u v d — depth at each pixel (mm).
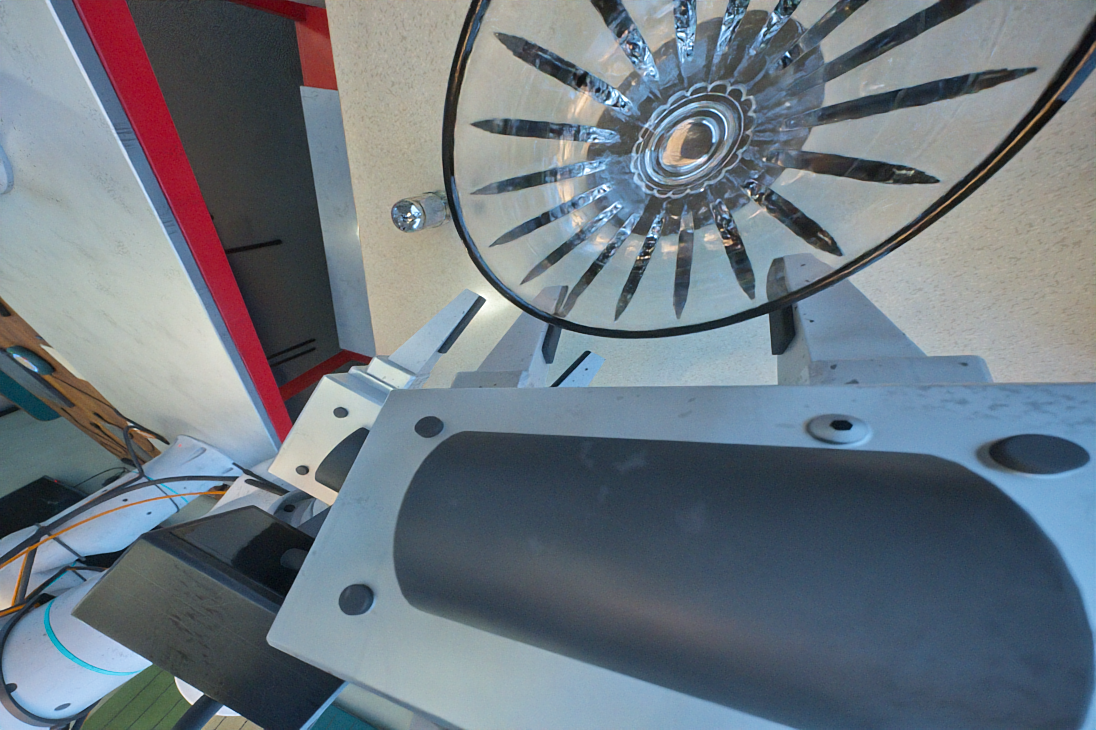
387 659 54
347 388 147
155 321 433
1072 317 161
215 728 1169
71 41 218
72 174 299
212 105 998
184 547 88
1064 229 143
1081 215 139
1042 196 139
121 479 664
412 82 184
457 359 319
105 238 348
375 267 277
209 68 930
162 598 85
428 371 167
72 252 386
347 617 60
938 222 154
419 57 175
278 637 63
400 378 153
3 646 252
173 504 689
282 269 1367
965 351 184
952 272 164
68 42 218
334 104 694
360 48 181
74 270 413
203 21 857
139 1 874
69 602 272
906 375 61
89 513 604
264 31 828
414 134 201
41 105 259
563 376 144
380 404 146
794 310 81
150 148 276
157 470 681
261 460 685
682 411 58
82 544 585
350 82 193
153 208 296
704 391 59
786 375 82
